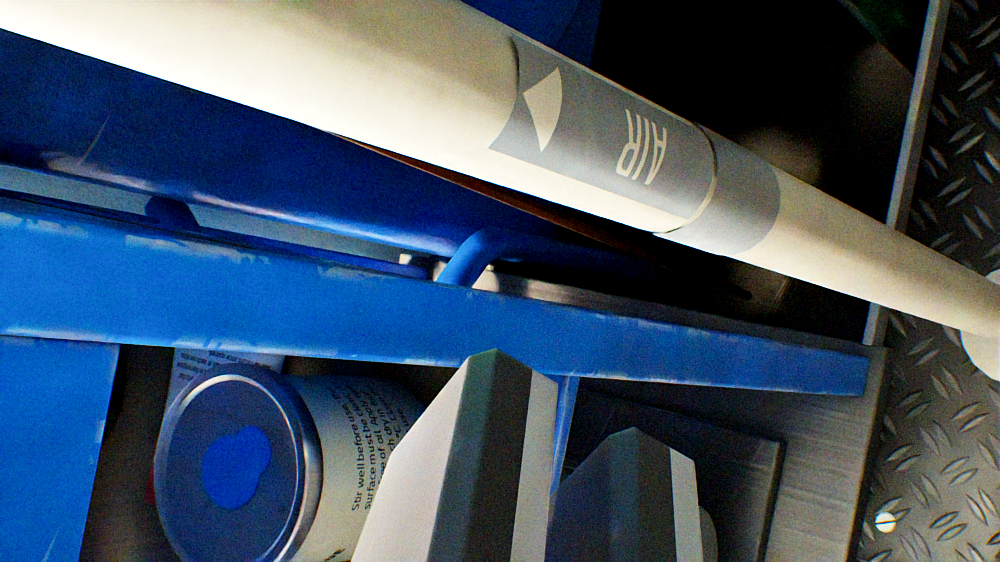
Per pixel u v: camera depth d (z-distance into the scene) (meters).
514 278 1.047
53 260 0.284
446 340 0.422
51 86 0.695
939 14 0.872
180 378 0.623
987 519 0.838
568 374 0.501
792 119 1.583
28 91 0.684
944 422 0.861
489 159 0.248
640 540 0.101
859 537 0.879
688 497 0.111
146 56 0.176
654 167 0.293
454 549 0.088
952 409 0.859
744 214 0.347
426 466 0.103
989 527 0.836
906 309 0.554
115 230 0.299
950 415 0.859
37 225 0.279
